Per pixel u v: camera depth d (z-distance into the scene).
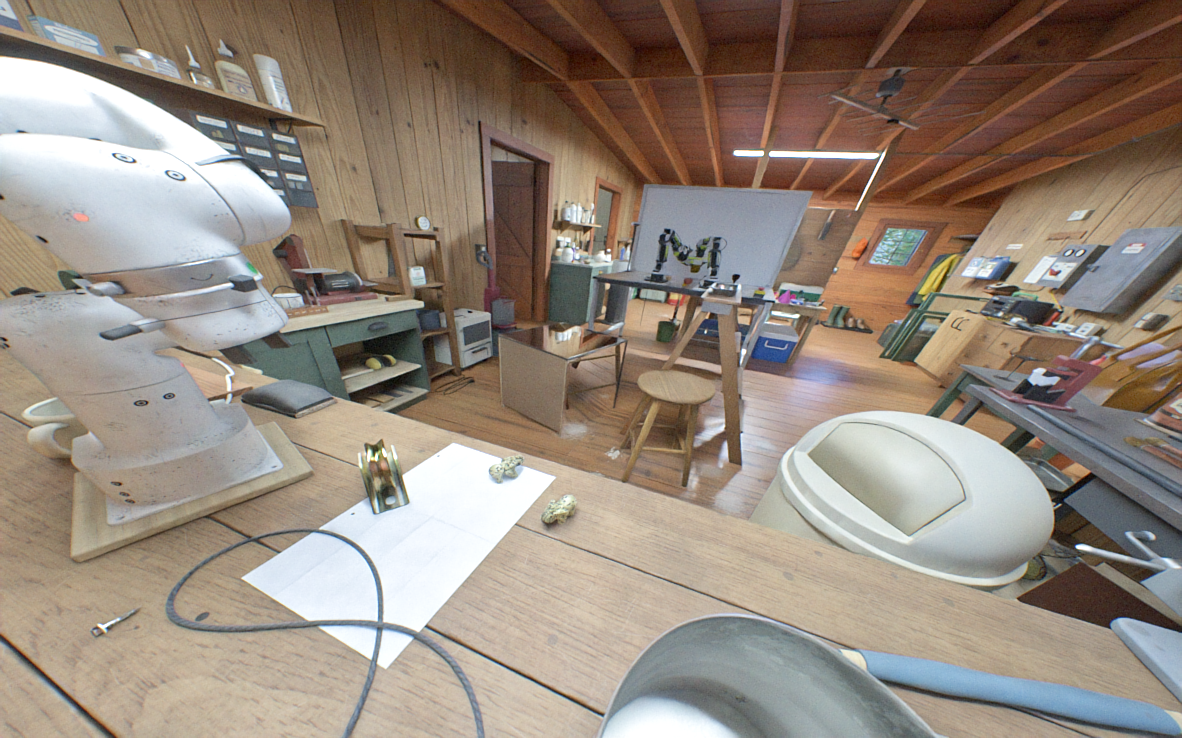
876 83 2.226
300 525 0.364
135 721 0.219
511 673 0.260
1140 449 0.771
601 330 3.886
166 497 0.355
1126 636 0.321
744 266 2.953
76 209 0.180
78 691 0.230
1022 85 2.034
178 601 0.286
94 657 0.247
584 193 3.899
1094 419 0.913
